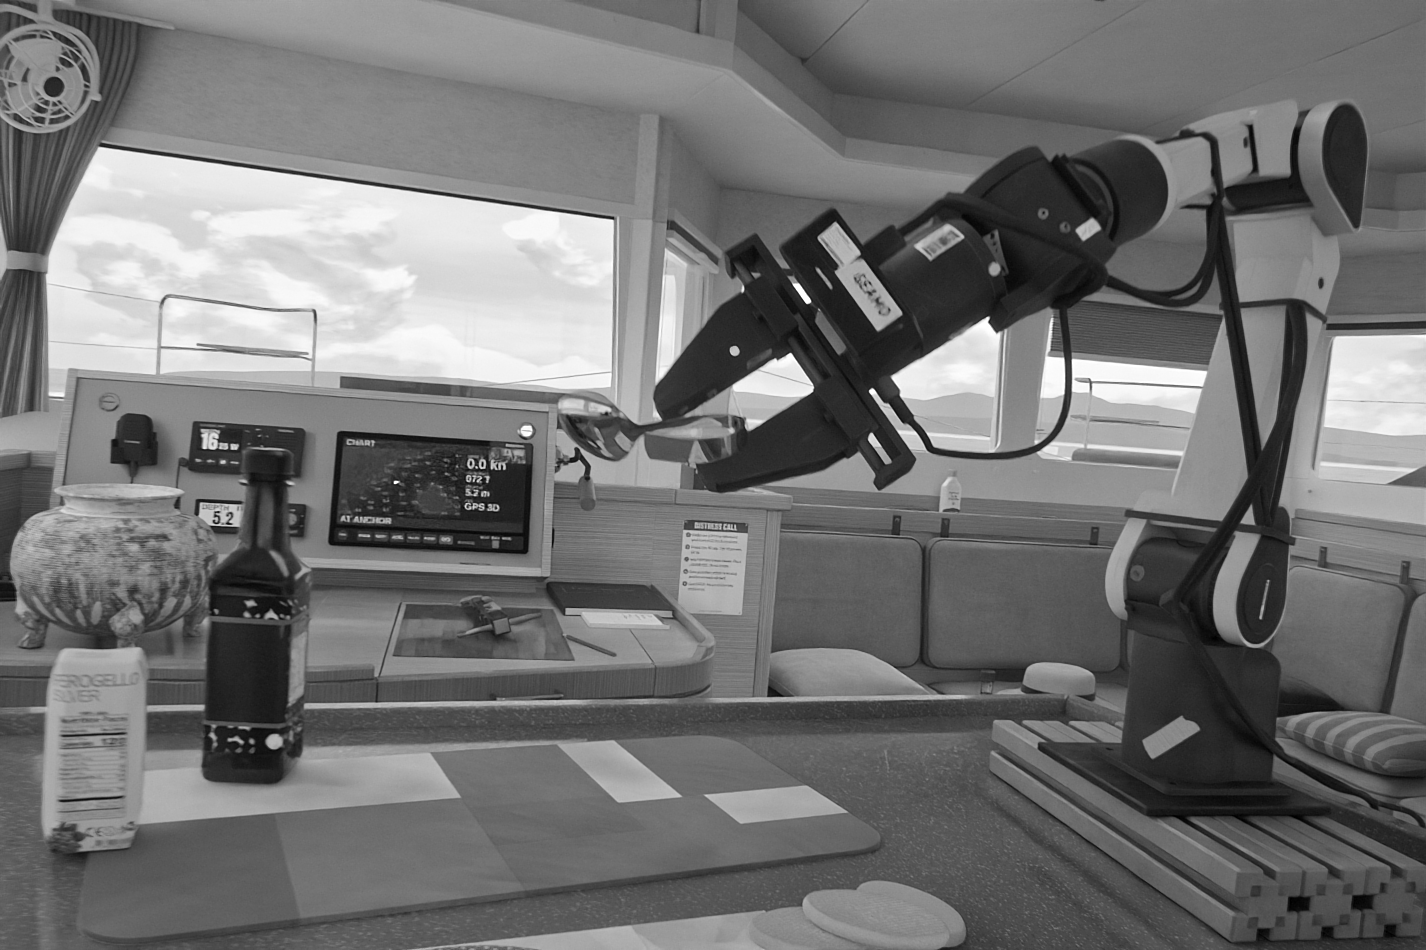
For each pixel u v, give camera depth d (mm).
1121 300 3657
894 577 3342
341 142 2367
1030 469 3666
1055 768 768
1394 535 3449
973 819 752
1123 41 2403
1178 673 703
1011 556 3429
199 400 2179
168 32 2228
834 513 3380
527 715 895
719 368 581
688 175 2943
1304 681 3351
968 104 2946
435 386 2949
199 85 2257
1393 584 3117
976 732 973
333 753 789
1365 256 3706
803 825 708
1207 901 609
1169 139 672
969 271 571
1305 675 3350
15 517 2173
